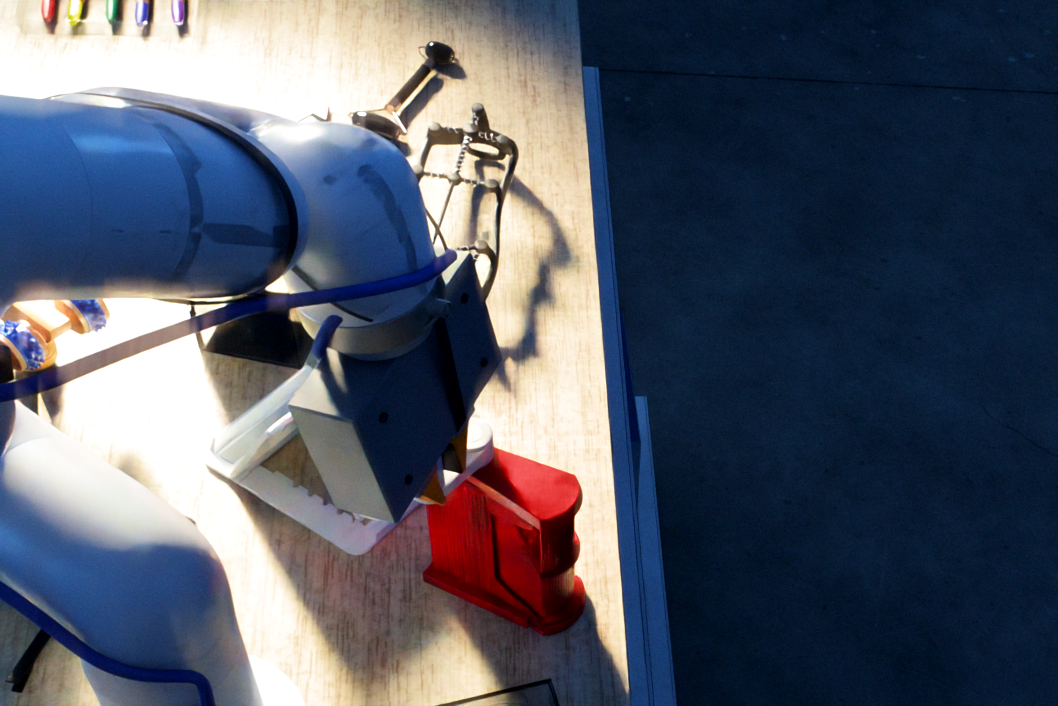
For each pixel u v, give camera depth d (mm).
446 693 1028
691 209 2772
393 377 807
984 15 3333
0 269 543
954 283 2789
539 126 1394
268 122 744
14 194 536
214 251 633
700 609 2249
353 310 760
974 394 2627
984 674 2277
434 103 1385
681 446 2430
